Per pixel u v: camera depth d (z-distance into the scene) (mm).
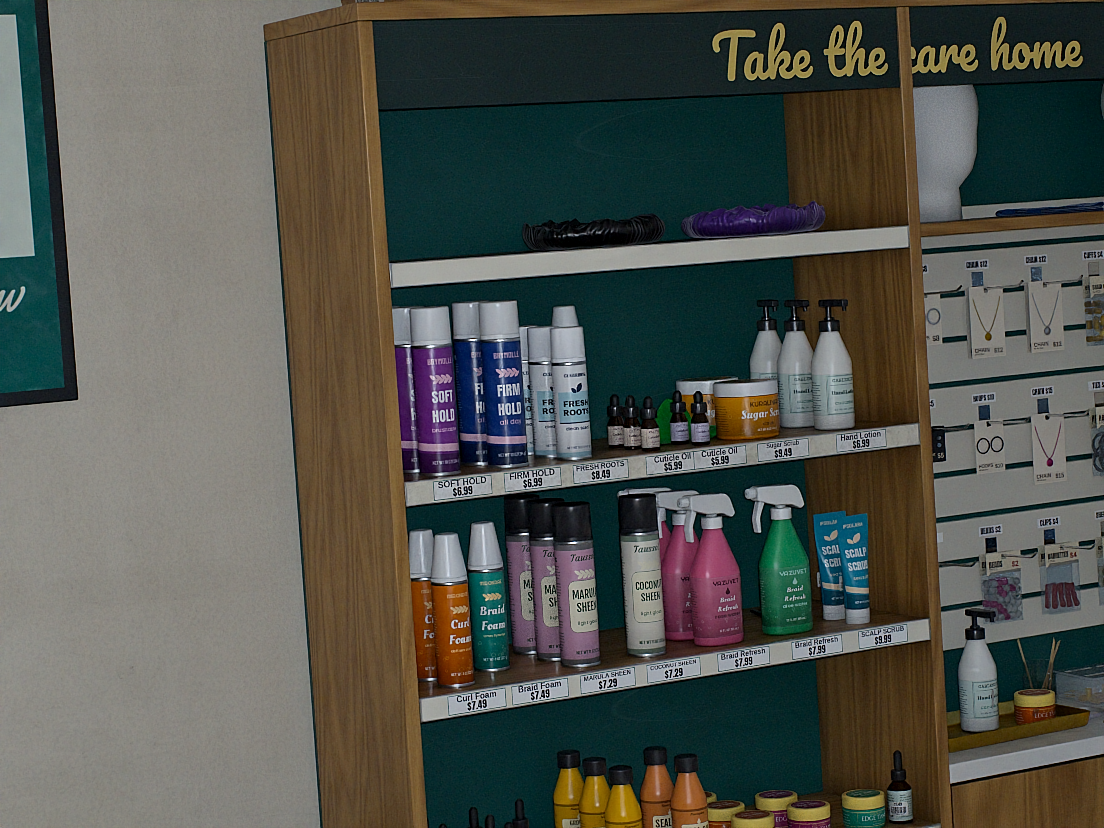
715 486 4288
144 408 3855
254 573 3945
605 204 4173
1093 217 4386
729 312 4288
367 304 3668
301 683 3987
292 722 3983
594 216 4165
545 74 3753
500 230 4088
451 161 4044
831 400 4056
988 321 4493
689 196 4245
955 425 4497
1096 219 4389
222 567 3921
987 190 4523
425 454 3748
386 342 3648
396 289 4009
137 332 3846
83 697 3827
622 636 4121
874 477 4194
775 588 4024
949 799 4129
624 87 3814
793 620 4033
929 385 4481
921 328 4071
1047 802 4220
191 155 3875
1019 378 4570
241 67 3906
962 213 4487
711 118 4259
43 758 3803
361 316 3689
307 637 3967
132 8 3824
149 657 3872
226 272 3907
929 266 4459
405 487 3669
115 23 3813
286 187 3879
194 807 3914
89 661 3830
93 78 3801
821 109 4228
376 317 3646
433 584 3768
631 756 4232
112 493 3837
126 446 3844
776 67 3934
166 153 3857
